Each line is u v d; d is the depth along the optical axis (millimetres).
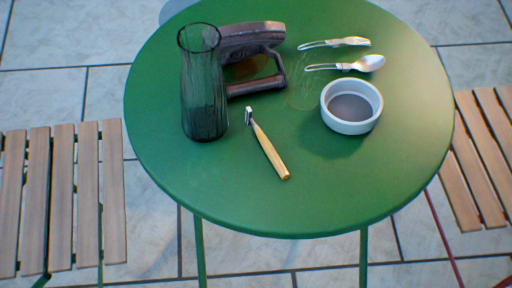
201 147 1079
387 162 1062
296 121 1115
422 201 1861
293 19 1274
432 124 1112
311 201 1015
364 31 1254
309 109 1131
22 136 1405
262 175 1045
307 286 1697
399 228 1806
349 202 1014
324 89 1112
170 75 1180
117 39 2268
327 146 1082
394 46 1229
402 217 1828
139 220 1819
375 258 1749
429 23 2326
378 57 1190
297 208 1007
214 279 1710
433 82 1172
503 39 2277
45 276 1243
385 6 2382
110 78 2152
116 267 1729
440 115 1125
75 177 1907
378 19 1275
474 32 2298
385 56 1212
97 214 1286
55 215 1284
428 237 1789
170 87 1162
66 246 1242
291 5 1299
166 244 1773
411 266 1735
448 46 2256
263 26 1132
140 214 1831
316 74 1183
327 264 1737
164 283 1702
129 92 1154
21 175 1343
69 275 1714
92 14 2347
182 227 1804
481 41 2270
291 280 1710
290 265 1735
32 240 1249
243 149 1077
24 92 2111
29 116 2049
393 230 1804
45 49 2234
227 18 1275
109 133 1412
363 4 1302
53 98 2096
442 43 2263
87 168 1354
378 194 1024
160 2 2390
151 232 1796
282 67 1143
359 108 1122
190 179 1040
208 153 1072
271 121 1114
